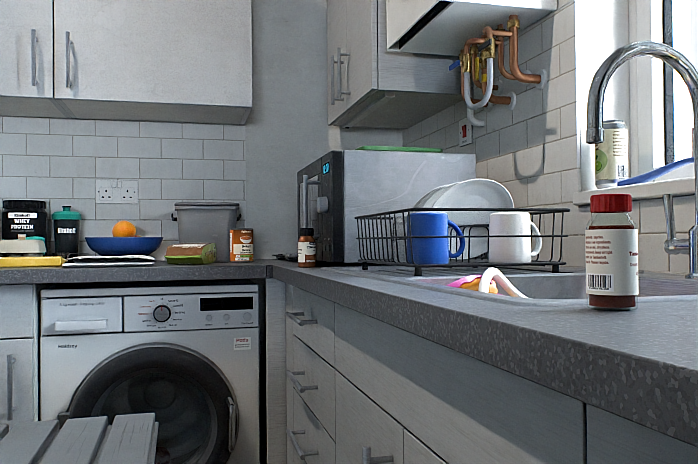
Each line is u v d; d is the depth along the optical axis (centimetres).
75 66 194.7
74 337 174.6
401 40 179.0
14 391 166.6
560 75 148.2
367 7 189.2
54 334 173.3
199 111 214.4
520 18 155.7
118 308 177.3
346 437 114.5
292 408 172.9
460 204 134.4
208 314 183.5
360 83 197.2
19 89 190.6
